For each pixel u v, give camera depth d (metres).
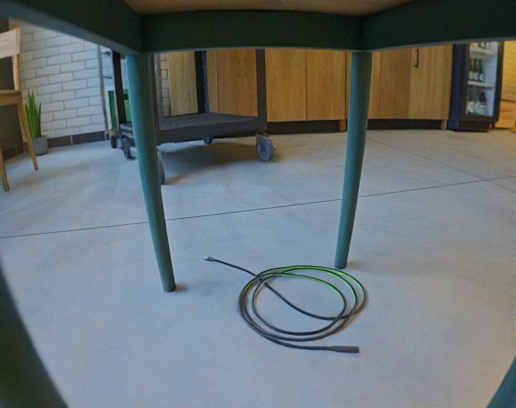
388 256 0.629
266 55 1.932
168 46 0.358
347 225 0.545
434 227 0.743
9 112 1.940
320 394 0.334
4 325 0.087
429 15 0.266
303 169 1.298
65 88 2.133
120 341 0.417
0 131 1.816
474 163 1.381
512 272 0.521
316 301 0.508
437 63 2.277
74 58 2.075
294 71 2.011
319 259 0.635
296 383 0.353
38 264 0.611
